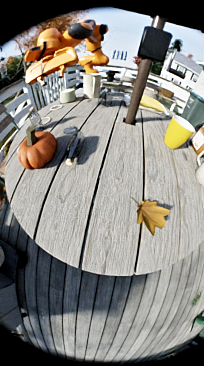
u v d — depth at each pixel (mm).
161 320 393
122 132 328
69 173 237
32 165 192
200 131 306
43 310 339
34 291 444
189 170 304
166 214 205
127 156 282
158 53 96
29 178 215
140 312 488
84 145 280
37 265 598
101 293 587
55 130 300
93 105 409
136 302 557
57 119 332
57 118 335
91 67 448
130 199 230
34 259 617
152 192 245
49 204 199
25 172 220
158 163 289
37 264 603
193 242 200
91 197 220
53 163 243
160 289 629
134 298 581
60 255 159
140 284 658
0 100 408
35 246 676
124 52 999
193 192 266
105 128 327
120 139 310
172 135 282
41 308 347
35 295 421
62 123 320
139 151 298
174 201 243
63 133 295
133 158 282
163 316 429
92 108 391
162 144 335
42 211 200
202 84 1446
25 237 685
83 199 216
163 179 267
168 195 248
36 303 365
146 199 235
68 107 385
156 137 348
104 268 162
